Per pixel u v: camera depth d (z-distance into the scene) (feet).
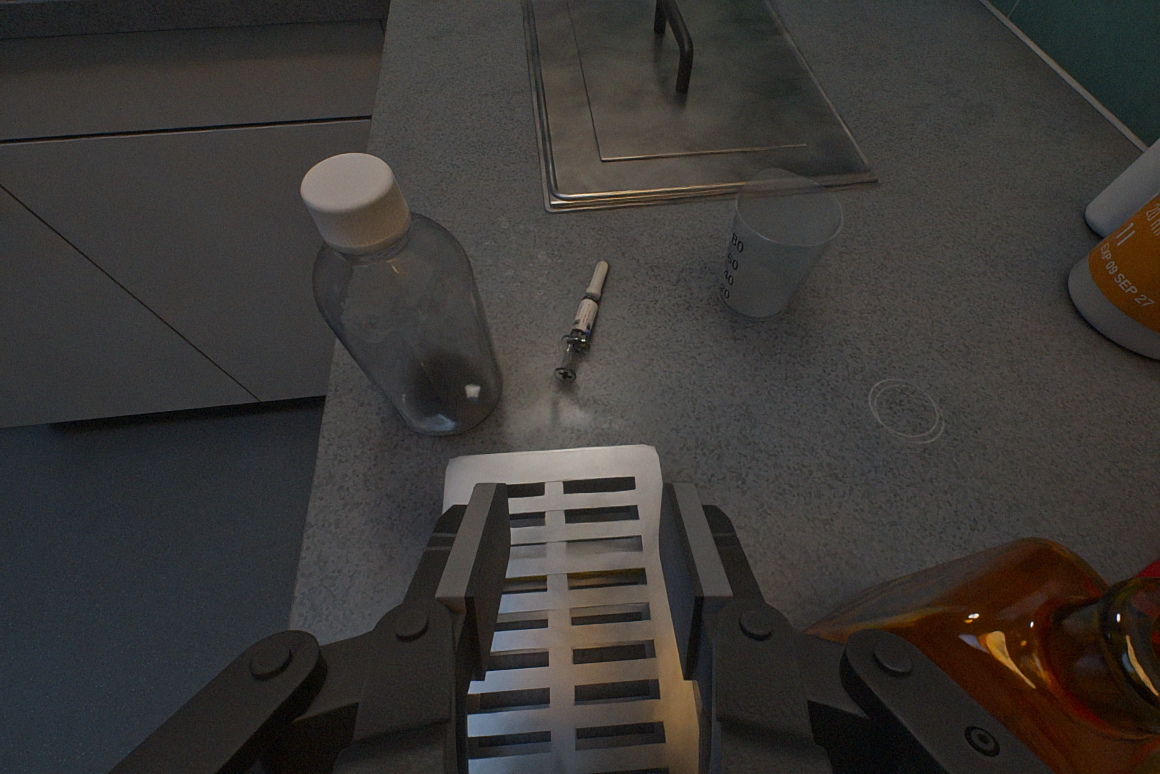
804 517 0.784
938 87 1.393
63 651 3.373
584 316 0.936
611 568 0.638
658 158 1.200
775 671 0.228
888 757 0.232
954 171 1.210
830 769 0.175
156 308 2.947
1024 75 1.426
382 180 0.508
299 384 3.805
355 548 0.758
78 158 2.140
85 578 3.607
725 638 0.244
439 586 0.277
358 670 0.244
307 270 2.836
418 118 1.310
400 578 0.736
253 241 2.620
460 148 1.247
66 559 3.673
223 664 3.338
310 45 1.882
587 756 0.540
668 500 0.361
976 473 0.822
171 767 0.189
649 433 0.856
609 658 0.685
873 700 0.220
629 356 0.936
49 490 3.935
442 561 0.314
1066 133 1.289
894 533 0.772
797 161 1.197
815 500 0.798
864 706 0.226
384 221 0.520
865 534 0.771
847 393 0.897
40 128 2.018
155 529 3.785
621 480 0.809
